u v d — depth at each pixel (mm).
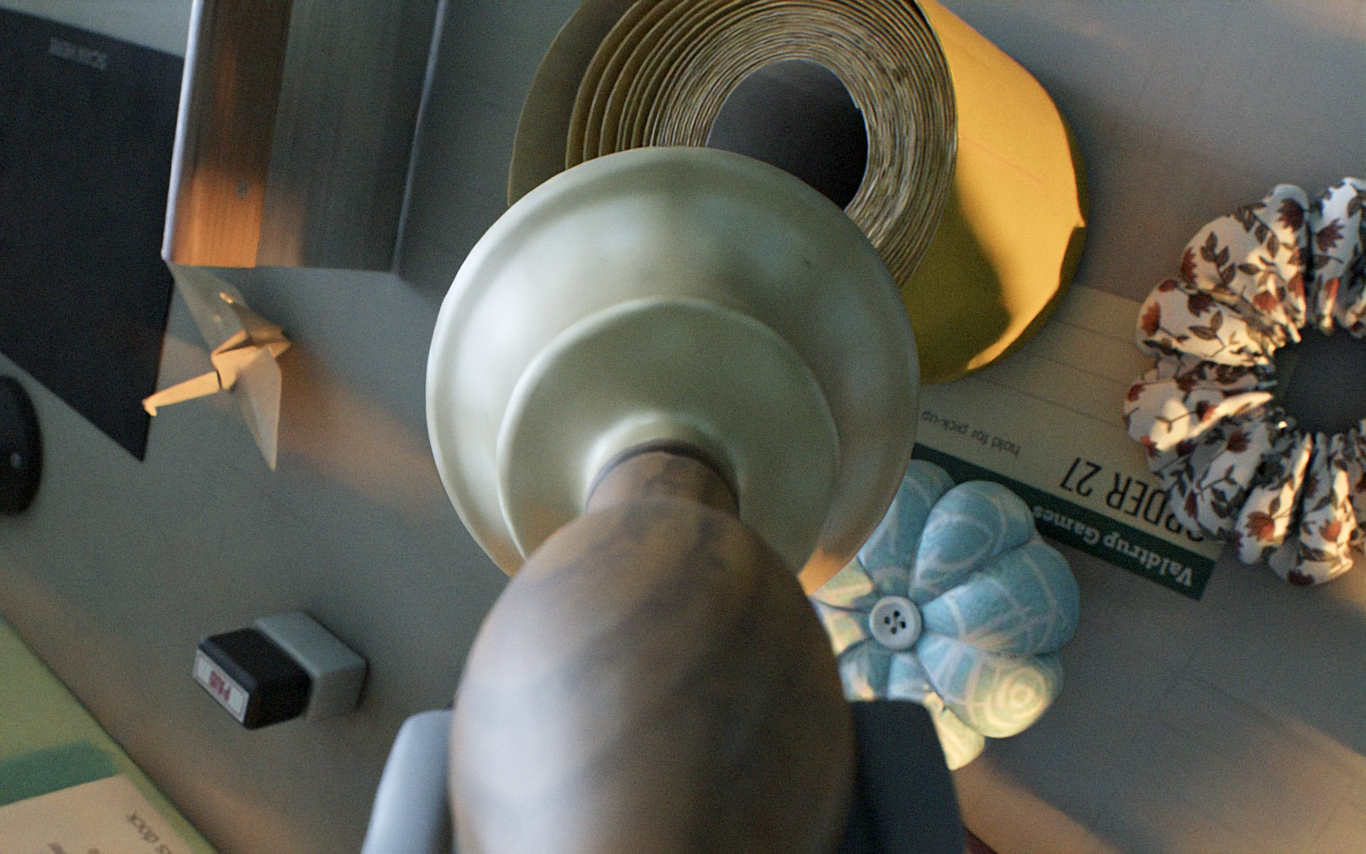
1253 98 258
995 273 265
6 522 846
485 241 183
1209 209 274
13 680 831
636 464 115
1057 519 324
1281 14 247
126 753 791
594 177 172
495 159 456
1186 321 266
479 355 180
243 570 636
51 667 832
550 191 176
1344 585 267
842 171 314
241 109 413
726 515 83
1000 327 295
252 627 584
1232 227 253
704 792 52
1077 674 328
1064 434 318
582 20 292
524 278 173
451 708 407
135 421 686
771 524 138
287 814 648
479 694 67
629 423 134
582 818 52
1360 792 271
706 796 52
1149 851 319
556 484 143
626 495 106
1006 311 287
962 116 224
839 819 60
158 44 607
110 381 699
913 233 236
